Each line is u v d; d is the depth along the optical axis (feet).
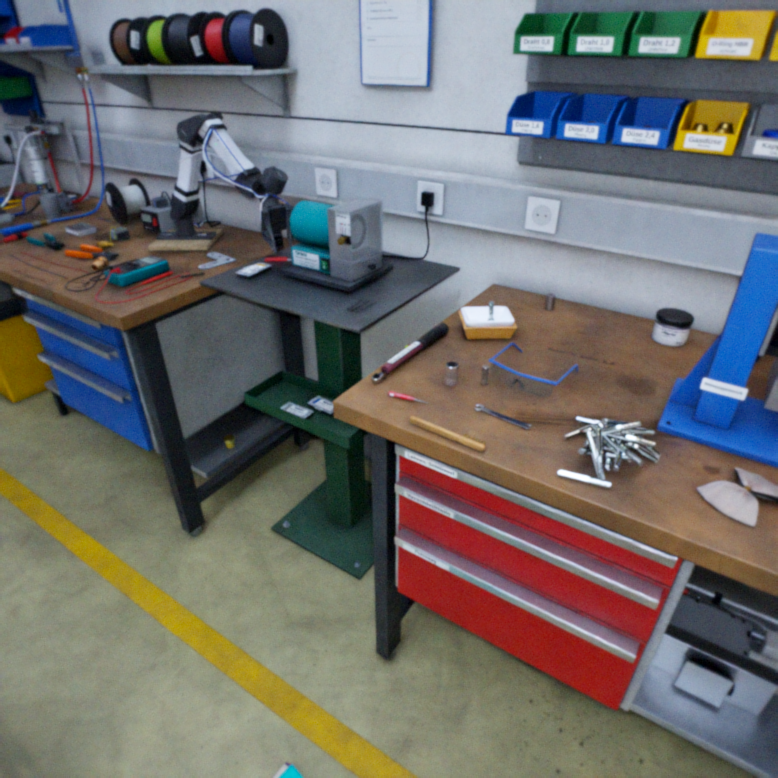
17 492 6.981
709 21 3.202
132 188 6.922
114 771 4.250
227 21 5.105
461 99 4.685
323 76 5.328
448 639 5.262
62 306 5.194
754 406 3.362
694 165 3.894
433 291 5.738
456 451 3.074
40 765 4.273
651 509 2.663
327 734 4.512
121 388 5.459
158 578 5.860
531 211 4.576
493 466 2.969
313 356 7.267
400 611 4.880
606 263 4.620
